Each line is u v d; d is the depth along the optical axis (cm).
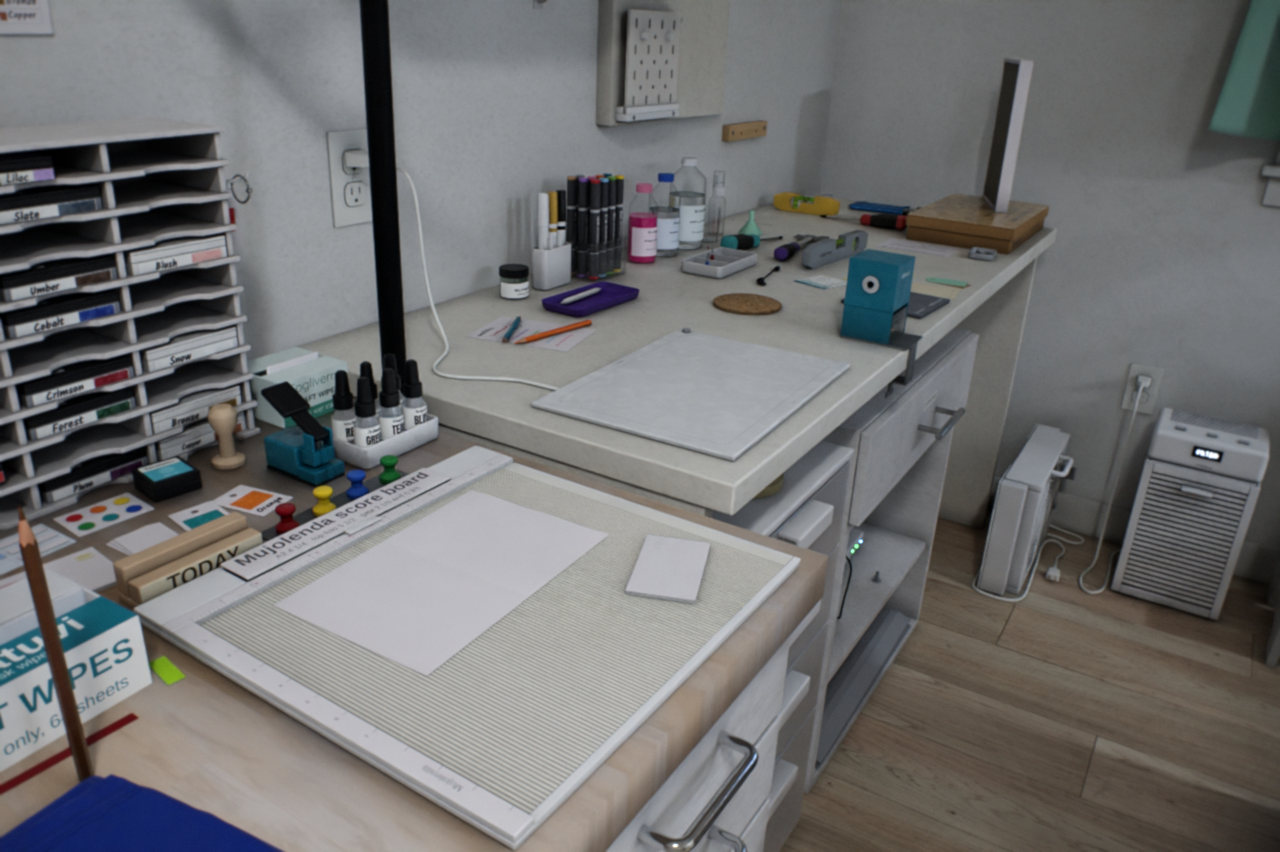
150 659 60.9
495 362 113.3
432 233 131.9
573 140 154.0
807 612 75.3
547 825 49.7
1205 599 203.2
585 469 94.4
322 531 74.1
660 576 70.5
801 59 220.1
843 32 233.7
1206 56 195.2
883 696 177.8
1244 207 199.9
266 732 55.2
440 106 127.4
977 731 169.4
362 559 71.7
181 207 88.8
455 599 67.3
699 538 76.8
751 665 66.7
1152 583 208.3
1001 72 217.4
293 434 86.6
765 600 70.2
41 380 75.1
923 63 226.0
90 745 53.5
